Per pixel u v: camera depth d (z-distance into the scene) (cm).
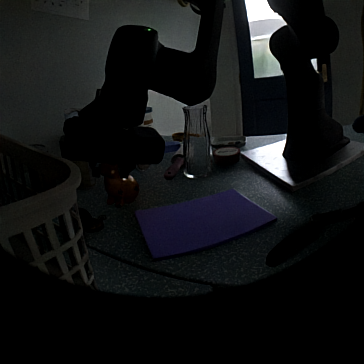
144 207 43.0
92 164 41.7
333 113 158.9
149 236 30.6
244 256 22.7
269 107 188.1
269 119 186.2
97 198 46.6
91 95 92.6
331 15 171.6
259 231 28.6
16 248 21.6
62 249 13.7
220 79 210.6
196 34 205.2
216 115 207.0
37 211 13.4
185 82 42.8
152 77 44.1
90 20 99.8
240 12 211.7
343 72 160.4
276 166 52.1
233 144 76.1
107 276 19.8
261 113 190.4
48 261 20.7
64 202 16.2
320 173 40.9
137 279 19.6
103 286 17.4
